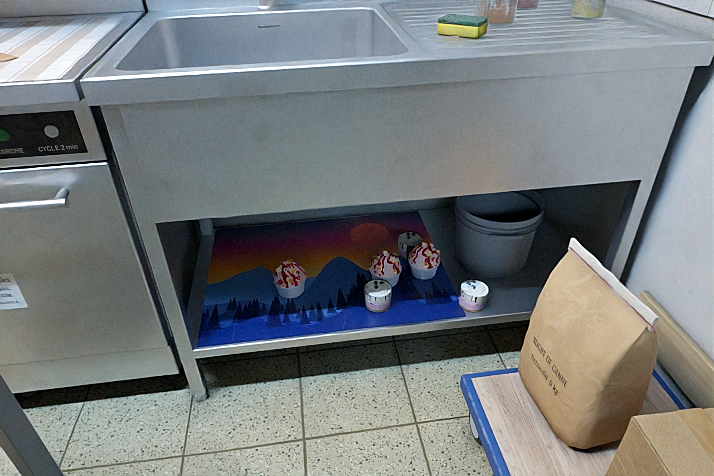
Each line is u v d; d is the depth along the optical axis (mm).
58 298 1168
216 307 1425
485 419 1149
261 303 1435
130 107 915
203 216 1061
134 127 936
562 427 1056
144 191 1011
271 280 1519
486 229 1397
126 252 1124
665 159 1203
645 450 818
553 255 1595
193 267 1665
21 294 1147
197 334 1342
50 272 1126
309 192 1064
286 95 942
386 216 1801
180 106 926
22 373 1295
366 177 1062
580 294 1005
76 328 1224
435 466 1236
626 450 873
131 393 1436
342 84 939
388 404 1387
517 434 1113
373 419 1349
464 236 1480
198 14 1319
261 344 1315
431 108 996
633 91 1036
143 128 940
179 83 897
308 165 1028
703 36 1018
